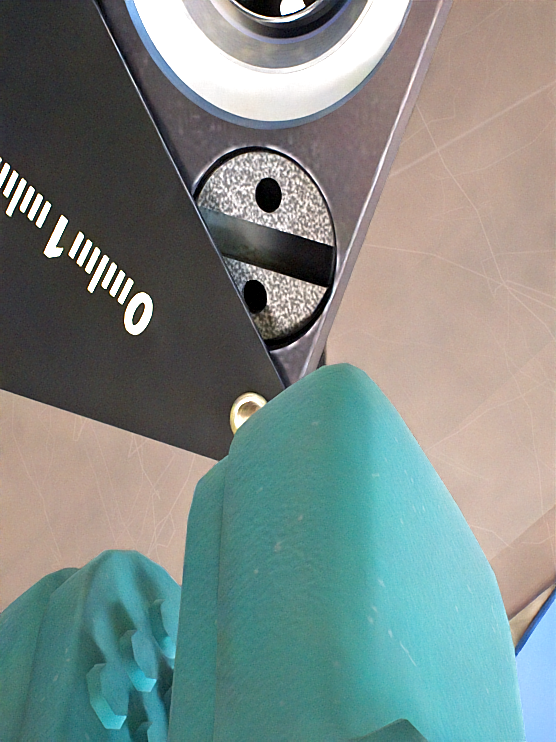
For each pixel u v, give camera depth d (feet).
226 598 0.243
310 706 0.217
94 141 0.470
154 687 0.289
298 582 0.235
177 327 0.477
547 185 0.498
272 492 0.253
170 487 0.554
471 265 0.510
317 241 0.474
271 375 0.474
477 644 0.267
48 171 0.476
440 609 0.257
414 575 0.253
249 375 0.475
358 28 0.461
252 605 0.237
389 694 0.227
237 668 0.231
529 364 0.512
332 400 0.265
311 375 0.275
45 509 0.569
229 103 0.469
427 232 0.511
